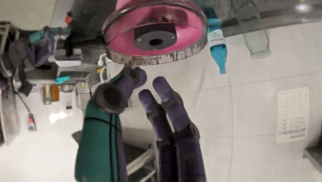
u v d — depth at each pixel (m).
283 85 0.376
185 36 0.365
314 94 0.253
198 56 0.664
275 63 0.399
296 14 0.256
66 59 0.495
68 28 0.340
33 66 0.106
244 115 0.513
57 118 1.583
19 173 0.659
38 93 1.323
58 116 1.608
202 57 0.650
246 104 0.507
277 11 0.296
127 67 0.060
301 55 0.295
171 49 0.418
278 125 0.385
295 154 0.295
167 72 0.801
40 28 0.975
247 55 0.493
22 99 1.043
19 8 0.485
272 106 0.416
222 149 0.580
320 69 0.223
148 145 0.895
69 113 1.815
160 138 0.067
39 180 0.915
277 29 0.365
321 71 0.220
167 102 0.069
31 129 1.062
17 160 0.718
